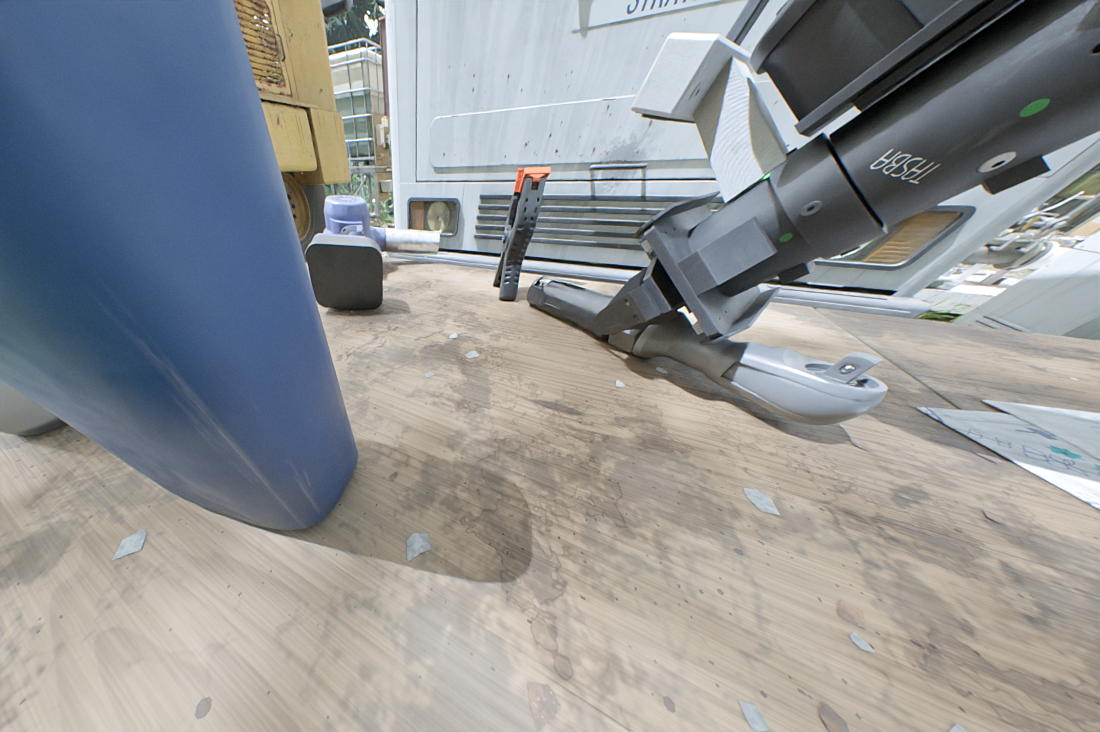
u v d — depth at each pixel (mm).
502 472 141
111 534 121
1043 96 86
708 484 133
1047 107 87
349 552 113
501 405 181
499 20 900
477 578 105
